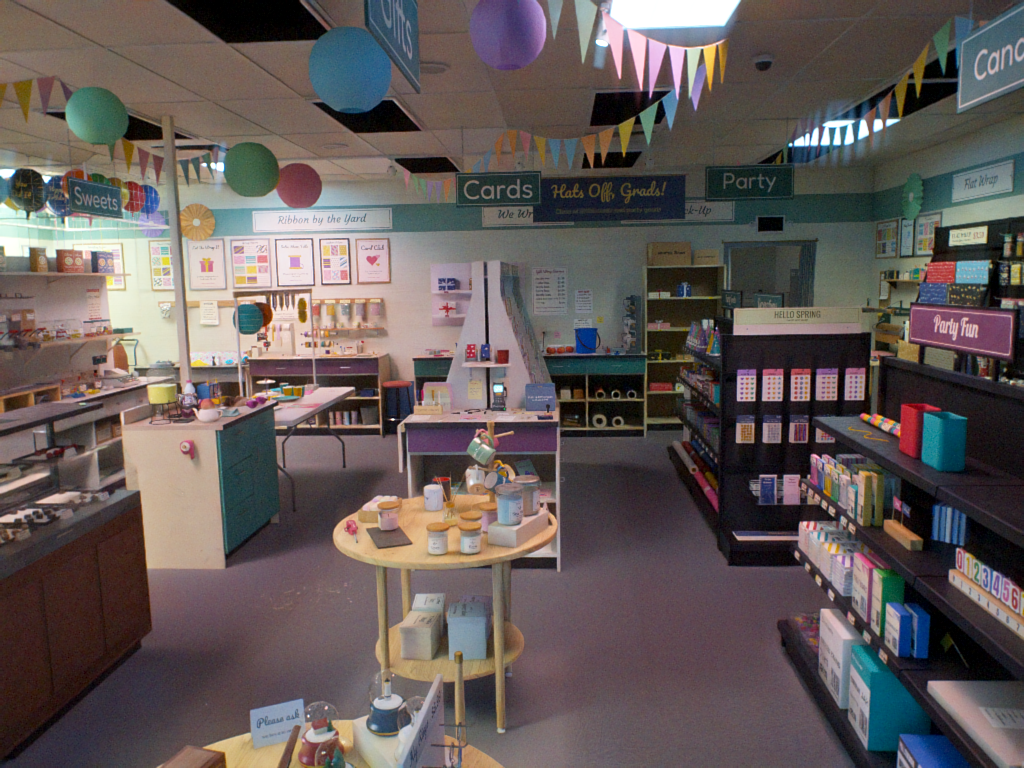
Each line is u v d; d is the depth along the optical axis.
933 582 2.374
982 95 2.698
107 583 3.507
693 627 3.997
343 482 7.036
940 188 7.406
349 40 3.206
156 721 3.223
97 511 3.446
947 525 2.716
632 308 8.625
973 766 2.022
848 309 4.850
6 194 7.342
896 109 5.752
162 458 4.877
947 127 6.617
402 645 3.160
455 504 3.522
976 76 2.735
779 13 3.649
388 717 1.627
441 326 9.472
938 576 2.429
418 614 3.262
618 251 9.233
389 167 7.505
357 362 9.014
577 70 4.595
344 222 9.364
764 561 4.804
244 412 5.279
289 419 5.930
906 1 3.514
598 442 8.538
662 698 3.328
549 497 4.790
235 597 4.491
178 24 3.641
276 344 9.576
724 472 5.034
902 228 8.224
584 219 7.984
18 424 3.181
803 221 9.064
